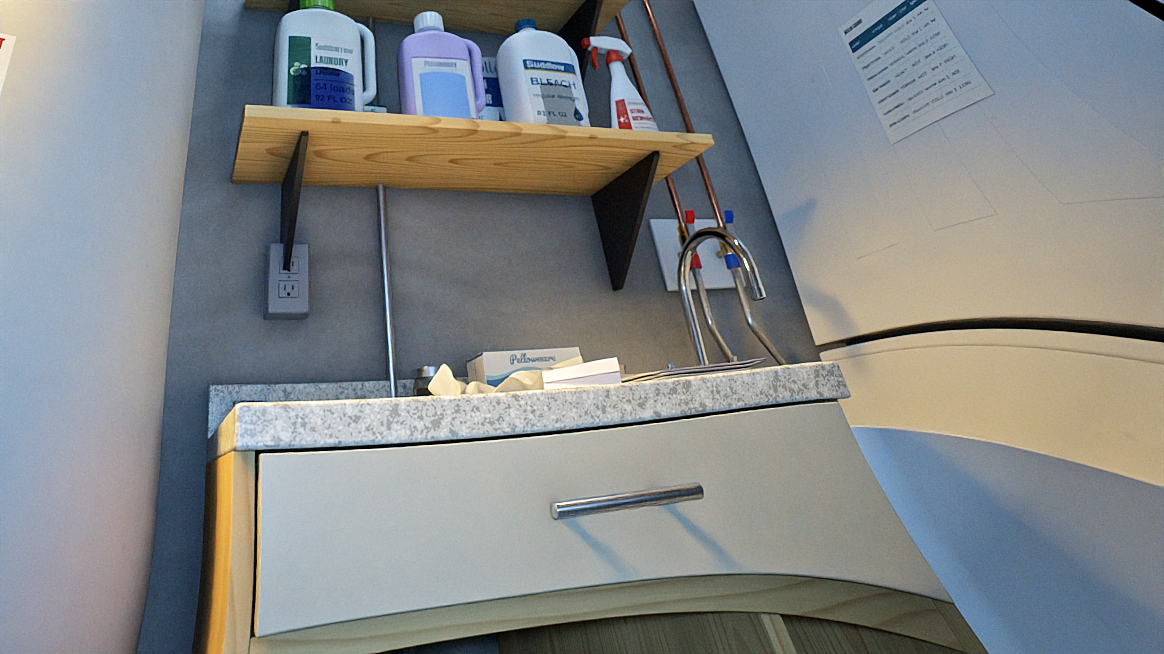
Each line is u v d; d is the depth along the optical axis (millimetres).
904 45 1193
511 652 914
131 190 752
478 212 1347
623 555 523
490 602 499
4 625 507
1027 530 680
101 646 567
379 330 1170
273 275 1128
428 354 1169
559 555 512
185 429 1007
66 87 730
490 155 1218
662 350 1281
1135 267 932
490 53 1586
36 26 741
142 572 633
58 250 648
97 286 668
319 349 1127
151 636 866
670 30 1792
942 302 1087
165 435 995
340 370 1117
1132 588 686
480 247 1306
